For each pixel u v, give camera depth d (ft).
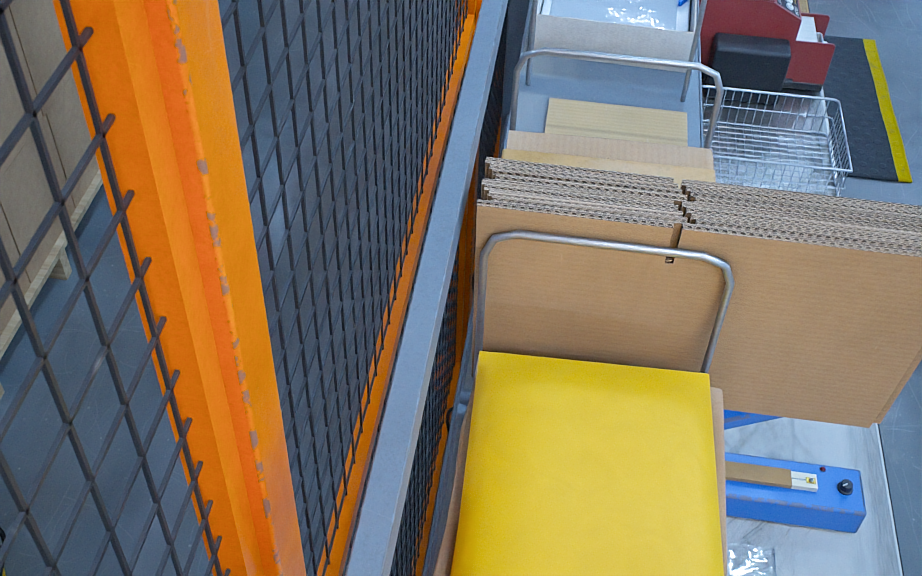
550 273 3.339
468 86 3.598
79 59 1.595
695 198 3.184
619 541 2.797
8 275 1.460
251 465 2.600
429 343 2.794
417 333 2.816
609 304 3.421
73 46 1.580
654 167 3.886
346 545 4.399
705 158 3.933
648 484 2.927
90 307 1.747
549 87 5.163
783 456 6.141
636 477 2.939
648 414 3.095
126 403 1.933
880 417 3.757
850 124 13.187
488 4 3.963
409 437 2.582
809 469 5.828
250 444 2.536
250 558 2.808
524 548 2.780
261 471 2.623
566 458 2.976
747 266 3.174
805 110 8.486
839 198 3.199
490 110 10.545
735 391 3.712
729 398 3.753
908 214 3.159
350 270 4.021
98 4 1.587
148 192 1.850
